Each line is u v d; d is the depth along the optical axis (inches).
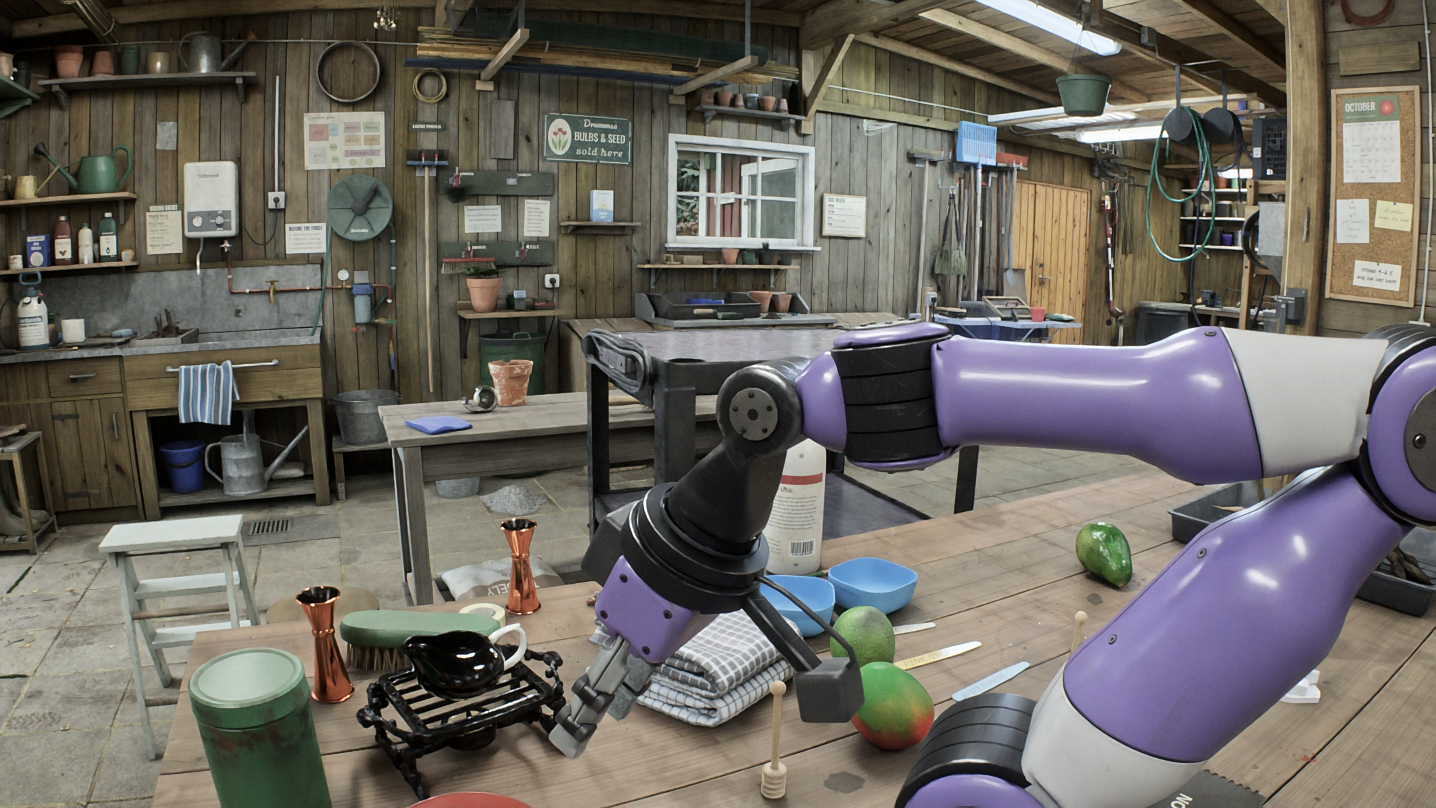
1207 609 9.23
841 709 12.58
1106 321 265.19
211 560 115.45
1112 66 200.71
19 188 120.18
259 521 134.66
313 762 20.00
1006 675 30.91
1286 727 24.97
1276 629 8.55
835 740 27.11
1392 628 31.39
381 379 166.99
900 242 222.99
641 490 74.36
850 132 209.24
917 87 216.95
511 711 24.06
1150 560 42.89
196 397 129.05
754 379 12.15
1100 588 39.36
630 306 190.16
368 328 163.85
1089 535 40.72
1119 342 272.87
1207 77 140.76
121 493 127.75
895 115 212.78
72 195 130.60
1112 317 274.45
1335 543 8.39
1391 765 21.27
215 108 140.94
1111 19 123.86
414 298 167.20
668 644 13.49
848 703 12.65
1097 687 10.24
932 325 11.41
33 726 65.25
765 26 192.47
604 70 167.23
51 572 103.76
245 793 18.43
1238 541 9.31
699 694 27.49
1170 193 281.14
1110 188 262.93
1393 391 7.65
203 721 18.05
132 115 133.33
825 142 206.28
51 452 120.45
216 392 130.53
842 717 12.58
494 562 87.74
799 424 12.00
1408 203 76.72
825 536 62.69
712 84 180.94
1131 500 54.58
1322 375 8.30
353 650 31.11
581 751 15.31
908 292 227.45
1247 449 8.76
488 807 19.97
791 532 41.35
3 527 107.83
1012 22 180.79
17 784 55.76
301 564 116.80
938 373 10.87
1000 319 205.36
